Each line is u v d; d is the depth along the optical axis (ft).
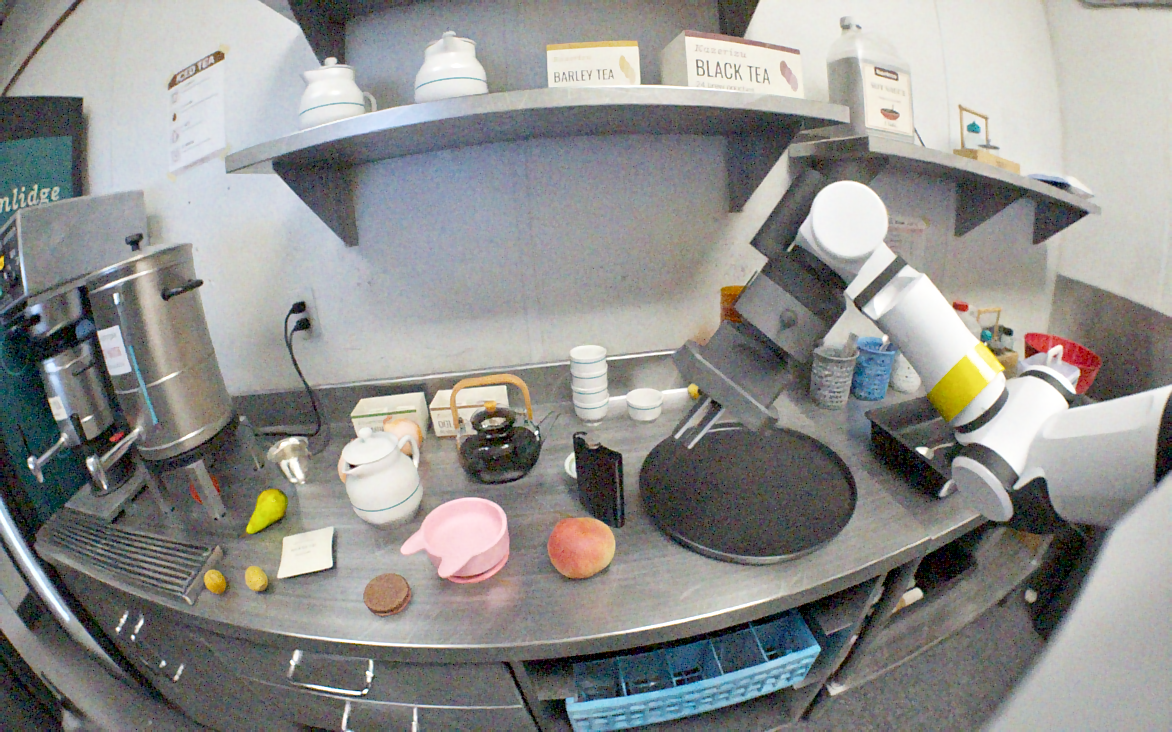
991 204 2.756
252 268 2.536
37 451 1.217
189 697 1.611
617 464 1.788
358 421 2.597
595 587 1.592
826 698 2.556
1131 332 2.498
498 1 2.208
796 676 2.271
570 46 1.933
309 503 2.047
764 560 1.585
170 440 1.578
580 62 1.968
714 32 2.458
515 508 2.083
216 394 1.912
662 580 1.604
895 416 2.570
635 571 1.662
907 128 2.215
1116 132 2.097
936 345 0.968
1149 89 1.269
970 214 3.042
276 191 2.391
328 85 1.698
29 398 1.200
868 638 2.194
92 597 1.158
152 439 1.505
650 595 1.535
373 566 1.660
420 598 1.514
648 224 2.894
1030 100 2.833
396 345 2.926
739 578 1.566
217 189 2.269
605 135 2.645
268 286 2.607
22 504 0.901
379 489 1.799
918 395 3.069
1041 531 0.640
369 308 2.804
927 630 2.697
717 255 3.038
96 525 1.368
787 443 2.431
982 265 3.450
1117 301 2.698
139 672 1.565
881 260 1.205
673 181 2.812
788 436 2.488
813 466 2.188
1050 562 3.376
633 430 2.752
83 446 1.008
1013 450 0.766
